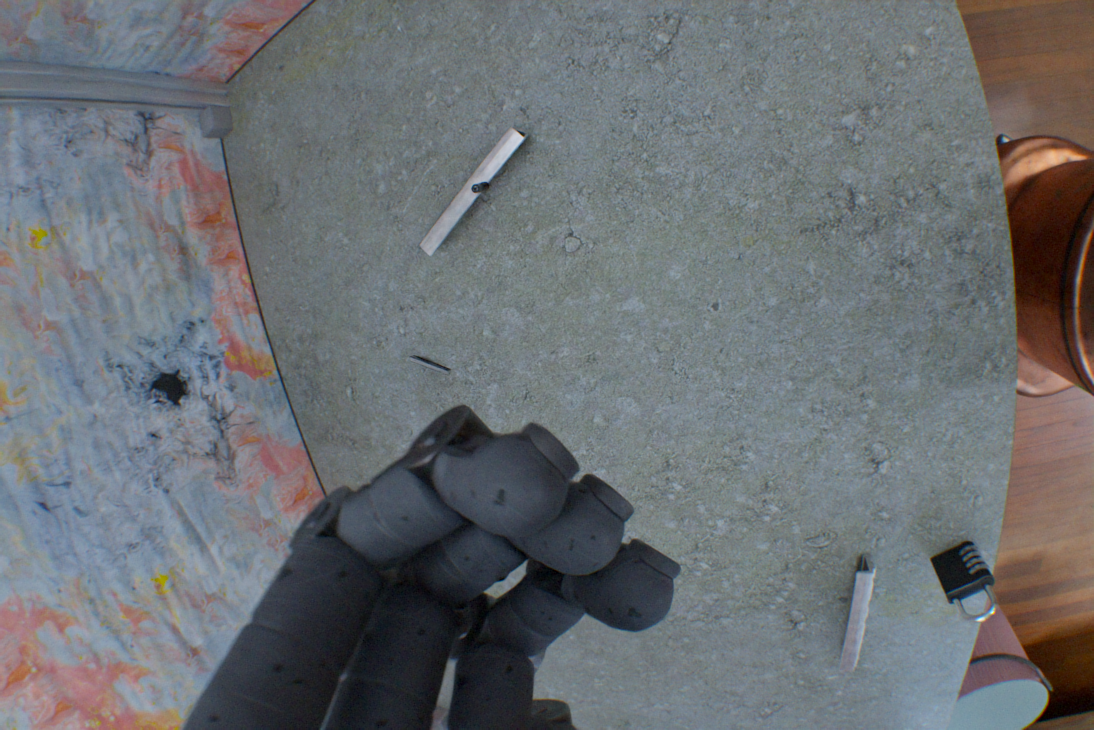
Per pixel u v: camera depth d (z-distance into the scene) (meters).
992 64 0.659
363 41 0.442
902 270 0.297
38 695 0.239
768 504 0.385
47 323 0.350
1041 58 0.599
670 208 0.363
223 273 0.572
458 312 0.472
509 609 0.063
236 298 0.587
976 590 0.266
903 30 0.250
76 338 0.379
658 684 0.494
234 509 0.523
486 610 0.066
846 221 0.308
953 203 0.268
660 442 0.416
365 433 0.584
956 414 0.297
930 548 0.325
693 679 0.470
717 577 0.424
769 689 0.430
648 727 0.525
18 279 0.323
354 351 0.553
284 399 0.635
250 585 0.512
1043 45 0.587
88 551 0.343
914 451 0.319
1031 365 0.585
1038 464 0.781
